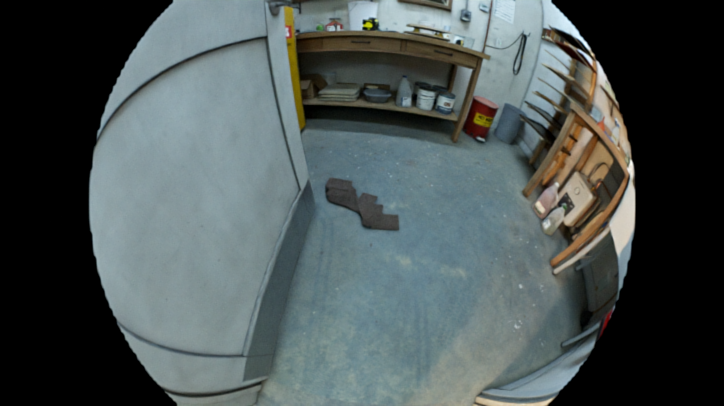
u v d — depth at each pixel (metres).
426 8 1.162
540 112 0.983
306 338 0.609
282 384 0.463
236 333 0.359
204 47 0.177
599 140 0.548
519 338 0.543
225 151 0.331
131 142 0.106
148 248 0.152
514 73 1.348
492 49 1.292
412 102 1.696
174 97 0.167
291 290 0.740
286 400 0.416
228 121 0.320
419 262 0.851
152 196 0.163
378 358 0.569
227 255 0.362
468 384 0.452
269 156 0.522
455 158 1.443
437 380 0.490
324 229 0.961
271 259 0.581
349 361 0.559
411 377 0.510
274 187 0.579
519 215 1.053
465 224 1.002
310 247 0.888
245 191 0.425
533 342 0.503
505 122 1.646
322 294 0.740
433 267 0.833
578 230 0.828
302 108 1.494
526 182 1.309
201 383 0.162
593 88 0.413
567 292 0.627
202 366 0.194
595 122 0.404
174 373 0.104
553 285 0.687
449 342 0.596
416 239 0.936
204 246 0.288
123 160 0.096
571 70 0.619
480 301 0.705
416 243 0.920
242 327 0.391
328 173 1.248
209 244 0.303
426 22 1.188
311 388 0.470
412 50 1.089
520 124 1.543
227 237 0.363
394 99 1.719
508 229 0.976
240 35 0.249
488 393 0.364
